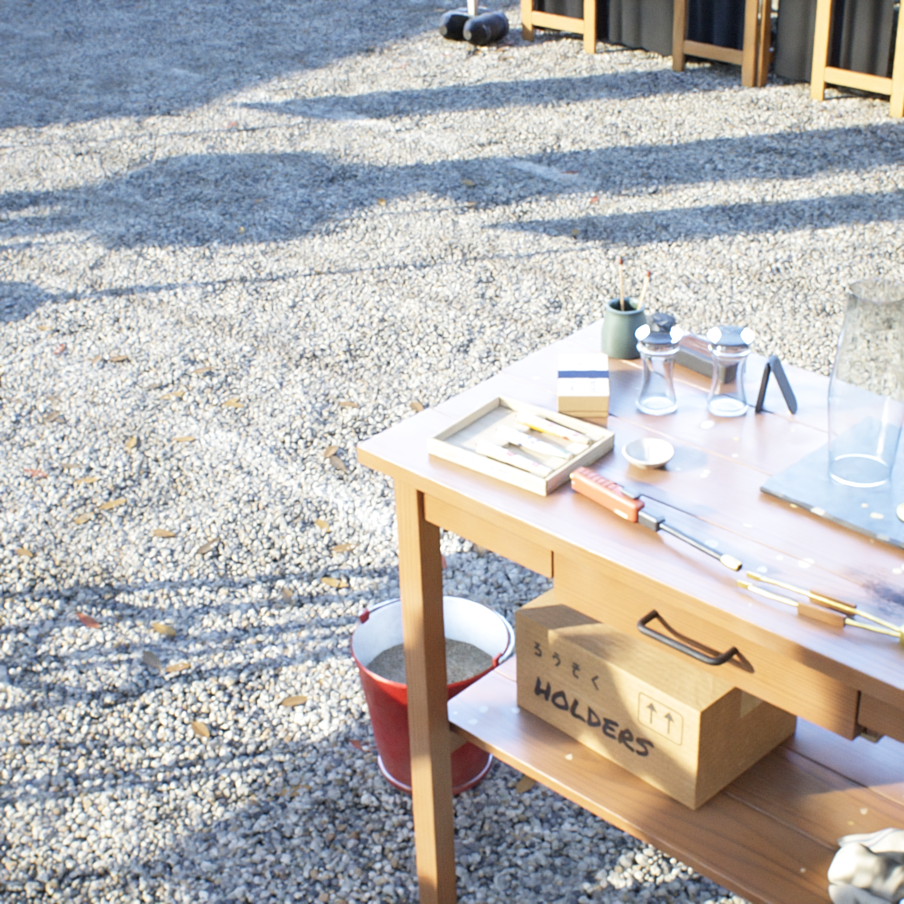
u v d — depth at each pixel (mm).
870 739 1558
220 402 3671
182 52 6342
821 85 5485
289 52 6282
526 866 2336
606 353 2040
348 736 2611
